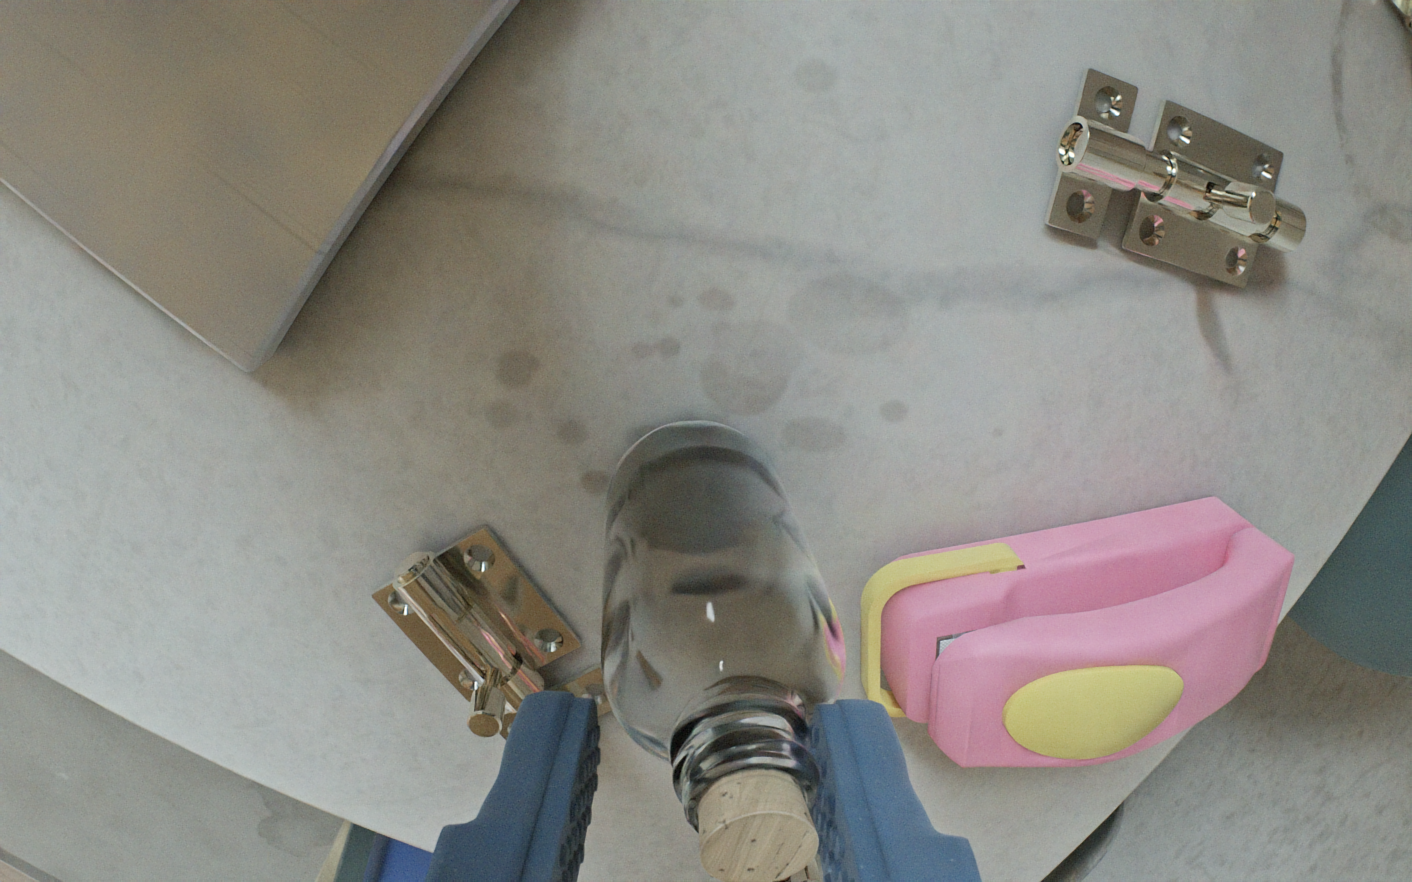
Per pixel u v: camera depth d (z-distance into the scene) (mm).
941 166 164
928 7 151
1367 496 208
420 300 167
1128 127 159
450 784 219
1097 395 187
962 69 156
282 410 174
